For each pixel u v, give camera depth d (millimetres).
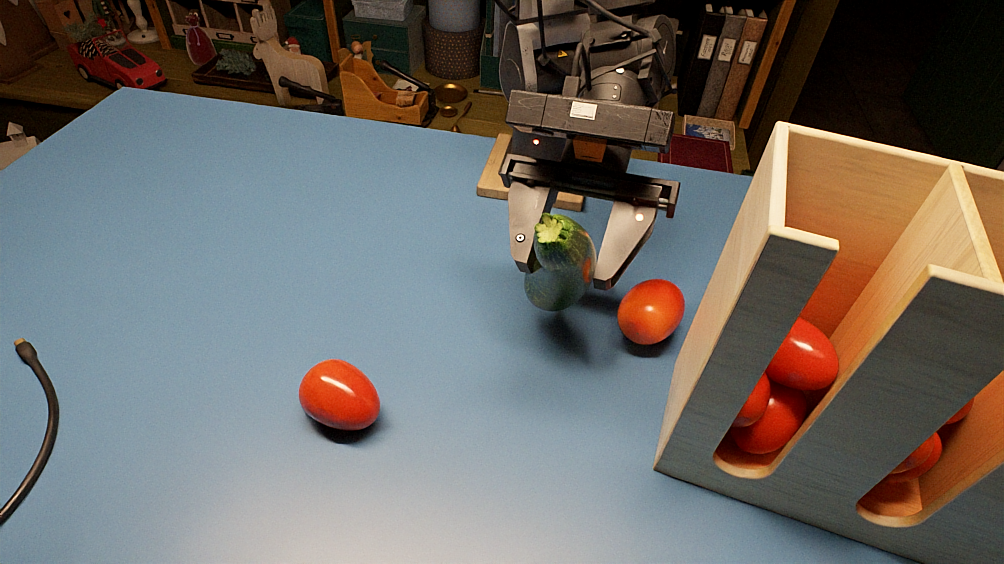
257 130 792
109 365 505
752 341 329
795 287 294
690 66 1700
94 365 504
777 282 296
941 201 327
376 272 603
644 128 404
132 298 562
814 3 1737
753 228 325
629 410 496
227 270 595
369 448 460
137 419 468
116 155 736
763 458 453
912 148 2597
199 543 401
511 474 449
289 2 1935
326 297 574
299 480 438
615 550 411
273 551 400
